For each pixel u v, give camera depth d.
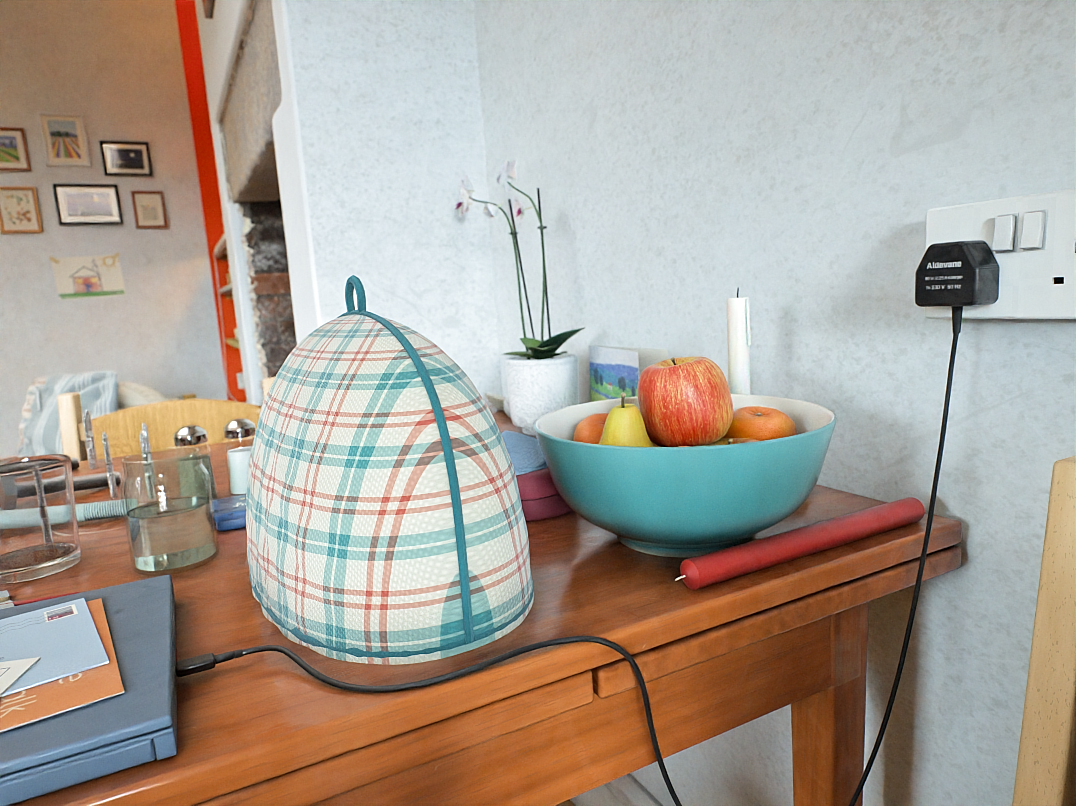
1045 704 0.462
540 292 1.230
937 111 0.576
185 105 3.773
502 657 0.401
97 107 3.597
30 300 3.559
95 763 0.320
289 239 1.408
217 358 3.981
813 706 0.572
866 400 0.671
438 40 1.295
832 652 0.550
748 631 0.484
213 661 0.407
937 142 0.580
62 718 0.336
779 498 0.494
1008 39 0.523
